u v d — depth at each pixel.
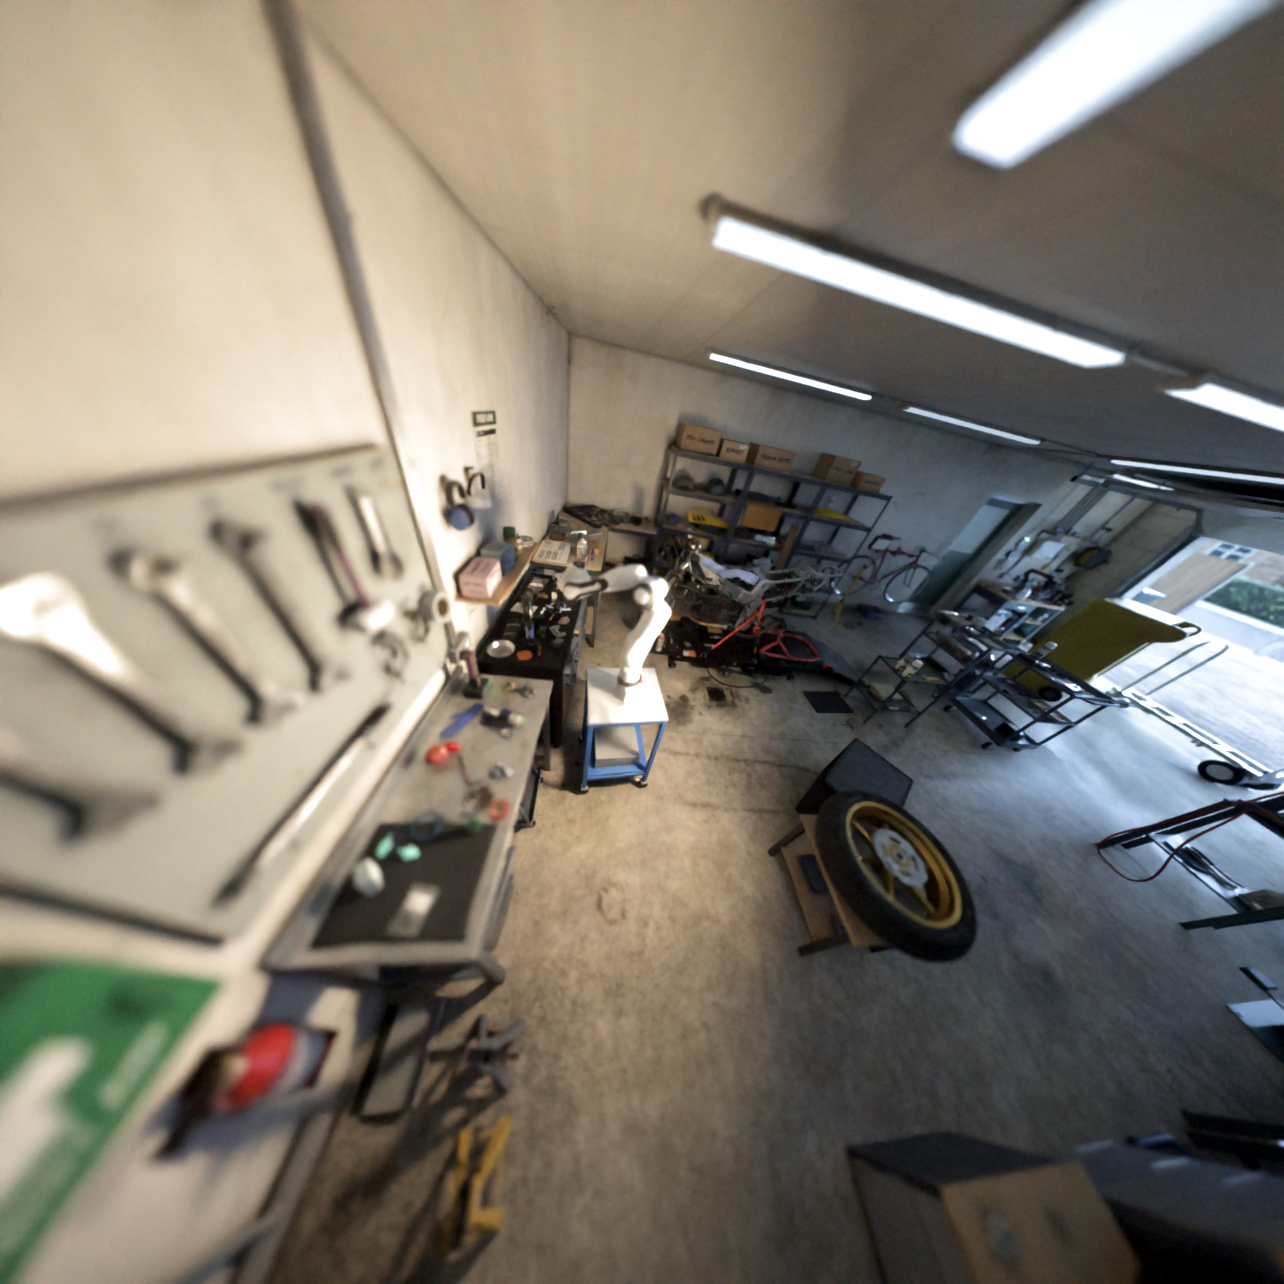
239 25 0.484
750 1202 1.024
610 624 3.518
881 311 1.160
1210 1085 1.445
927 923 1.150
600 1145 1.054
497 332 1.490
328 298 0.671
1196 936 1.972
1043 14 0.363
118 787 0.430
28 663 0.352
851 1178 1.091
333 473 0.695
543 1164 1.010
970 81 0.439
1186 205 0.536
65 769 0.371
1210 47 0.359
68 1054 0.354
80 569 0.379
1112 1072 1.419
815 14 0.408
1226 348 0.904
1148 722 4.008
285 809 0.675
